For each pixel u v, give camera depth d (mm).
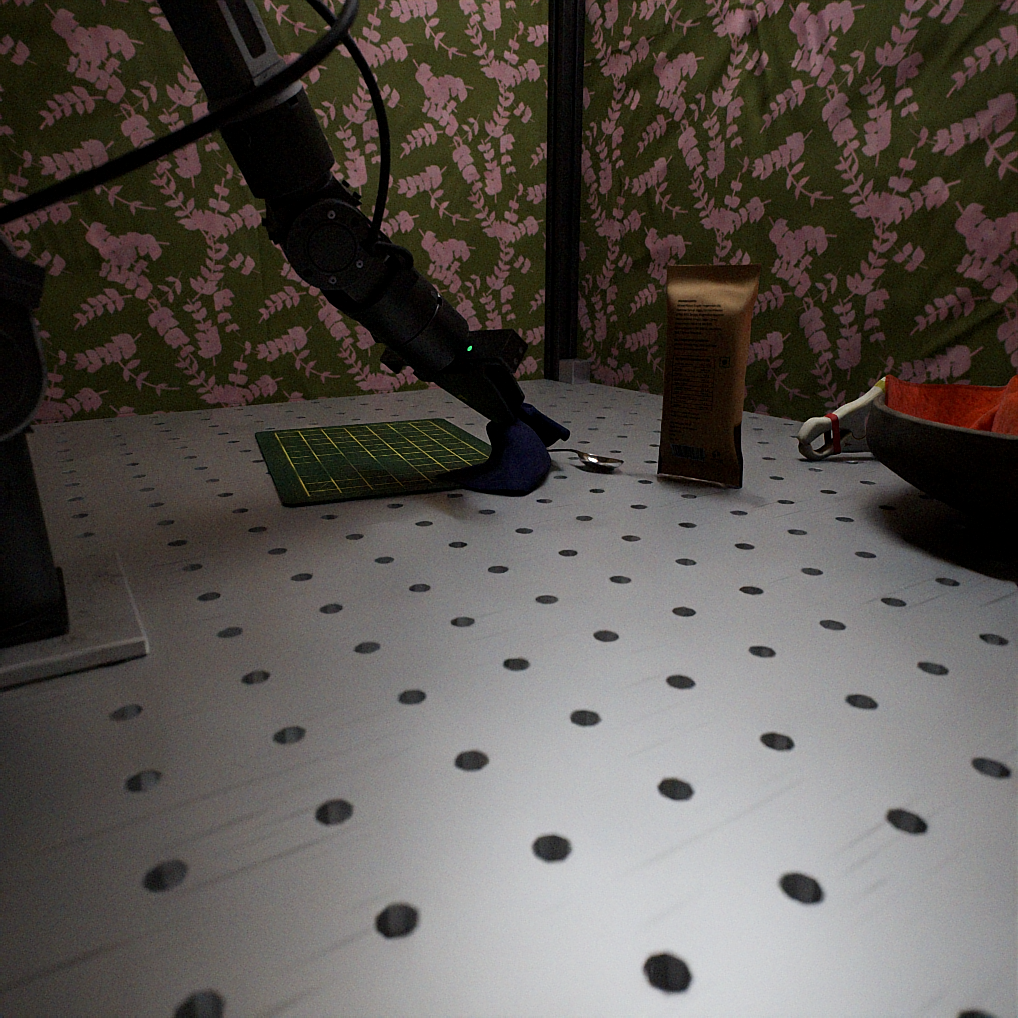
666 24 974
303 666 342
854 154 787
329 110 986
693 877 221
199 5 400
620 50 1051
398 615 392
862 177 784
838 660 345
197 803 253
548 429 672
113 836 239
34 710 308
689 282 603
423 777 266
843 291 822
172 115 896
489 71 1086
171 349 959
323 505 580
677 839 236
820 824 242
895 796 255
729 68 902
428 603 406
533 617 389
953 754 277
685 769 269
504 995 185
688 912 209
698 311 594
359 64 415
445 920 207
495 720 300
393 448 756
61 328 891
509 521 540
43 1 807
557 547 489
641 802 253
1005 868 224
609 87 1081
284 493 602
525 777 266
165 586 431
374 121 1019
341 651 355
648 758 276
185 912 210
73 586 406
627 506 574
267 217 506
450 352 571
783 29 834
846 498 591
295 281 1018
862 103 771
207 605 405
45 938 202
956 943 199
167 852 232
